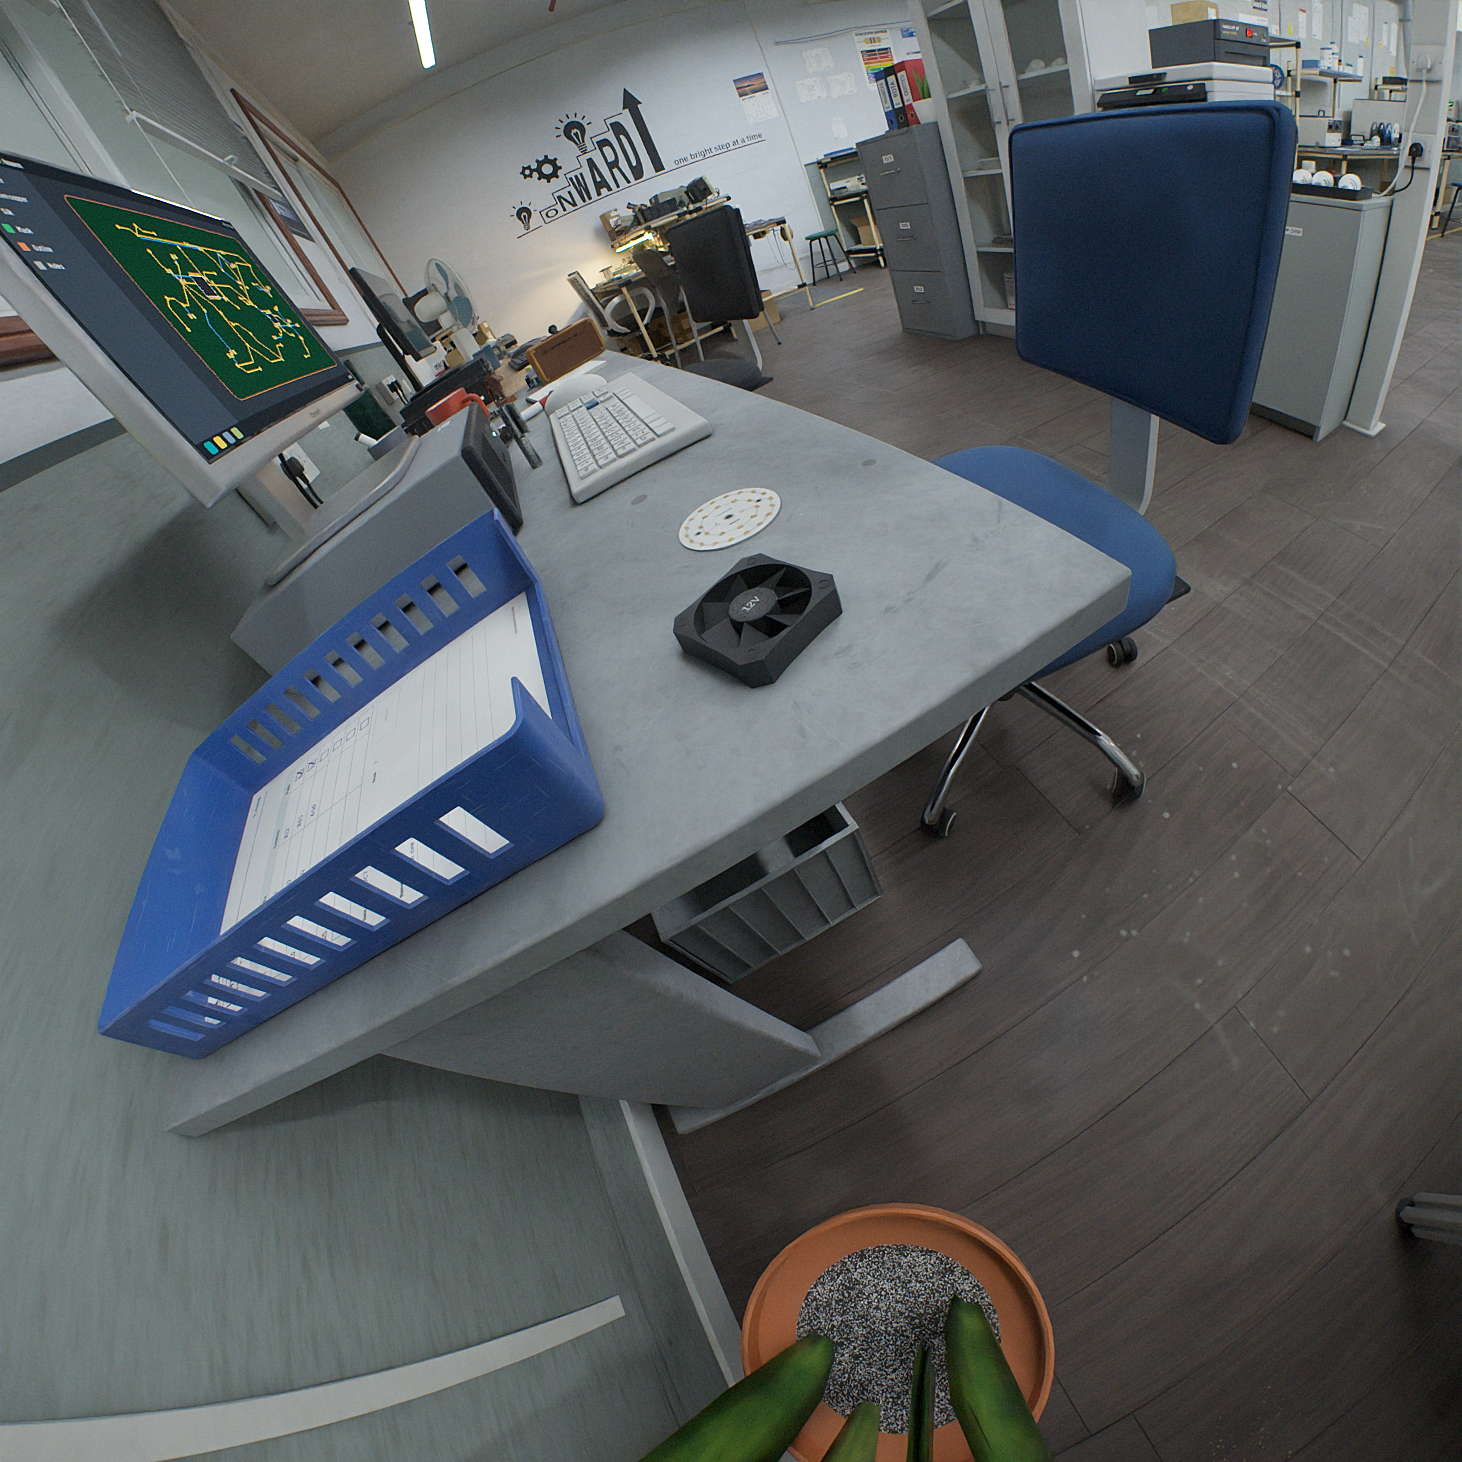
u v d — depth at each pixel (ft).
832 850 2.419
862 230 13.056
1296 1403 0.777
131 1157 0.566
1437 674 2.174
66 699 0.877
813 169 12.073
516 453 2.200
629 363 2.633
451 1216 1.179
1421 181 1.694
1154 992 2.112
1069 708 2.764
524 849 0.699
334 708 1.204
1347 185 2.064
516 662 1.040
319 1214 0.851
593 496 1.466
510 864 0.707
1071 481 2.304
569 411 2.141
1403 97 5.384
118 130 1.413
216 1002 0.769
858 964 2.772
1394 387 3.746
